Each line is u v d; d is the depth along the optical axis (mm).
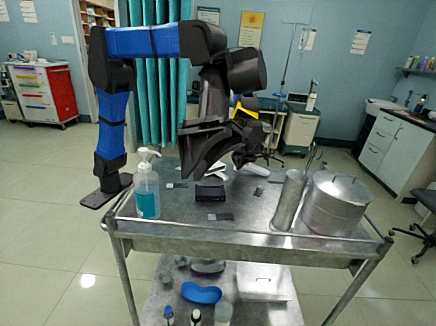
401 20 2700
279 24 2810
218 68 369
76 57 3115
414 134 2118
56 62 3041
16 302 1117
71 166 2374
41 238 1501
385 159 2485
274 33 2866
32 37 2991
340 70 3055
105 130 549
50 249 1432
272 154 2918
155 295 1009
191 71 3159
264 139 3323
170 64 1899
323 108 3343
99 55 425
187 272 1130
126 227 565
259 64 334
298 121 2764
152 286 1046
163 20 1773
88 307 1142
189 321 924
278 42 2918
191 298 1011
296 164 2918
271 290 1029
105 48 421
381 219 2031
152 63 1936
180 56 366
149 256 1465
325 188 561
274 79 3164
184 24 339
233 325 924
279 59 3025
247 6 2726
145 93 2086
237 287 1081
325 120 3439
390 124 2450
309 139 2882
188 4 1682
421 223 1972
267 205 701
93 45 421
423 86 2647
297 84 3184
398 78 3062
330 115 3394
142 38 392
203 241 551
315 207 587
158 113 2207
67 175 2215
